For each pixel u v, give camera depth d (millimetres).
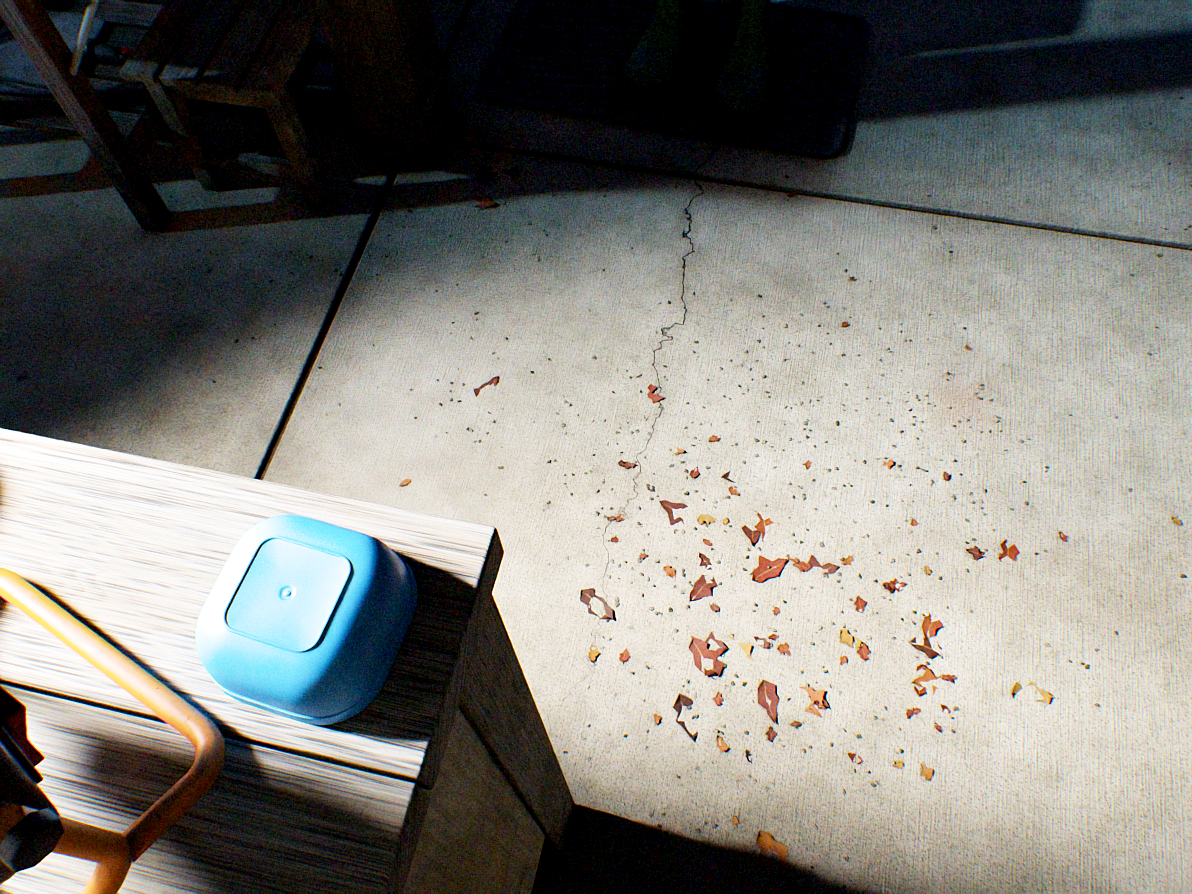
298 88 1857
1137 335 1607
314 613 475
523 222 1775
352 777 480
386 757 484
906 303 1656
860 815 1269
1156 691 1330
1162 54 1920
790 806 1277
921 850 1246
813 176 1802
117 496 561
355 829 469
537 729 861
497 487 1518
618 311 1671
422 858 560
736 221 1757
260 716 497
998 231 1723
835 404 1566
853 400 1569
